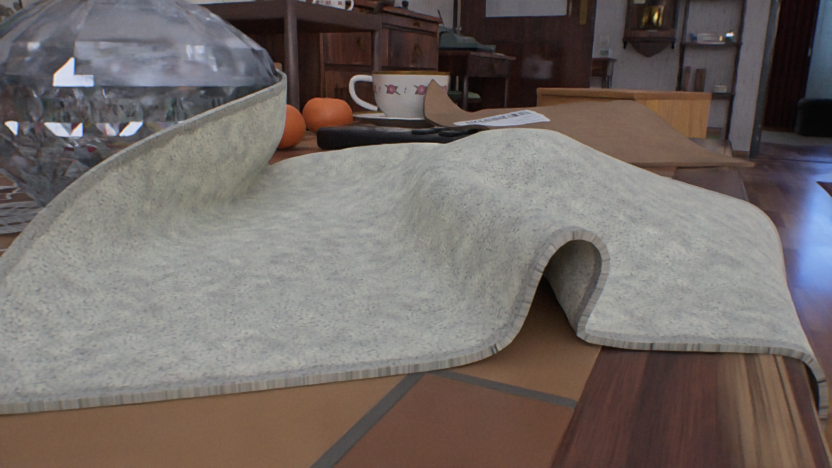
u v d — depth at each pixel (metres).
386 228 0.228
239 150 0.238
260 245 0.207
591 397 0.121
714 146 0.602
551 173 0.223
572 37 3.703
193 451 0.099
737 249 0.200
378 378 0.125
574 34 3.694
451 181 0.193
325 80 1.914
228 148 0.230
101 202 0.175
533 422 0.110
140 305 0.154
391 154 0.333
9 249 0.146
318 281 0.177
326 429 0.107
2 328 0.130
